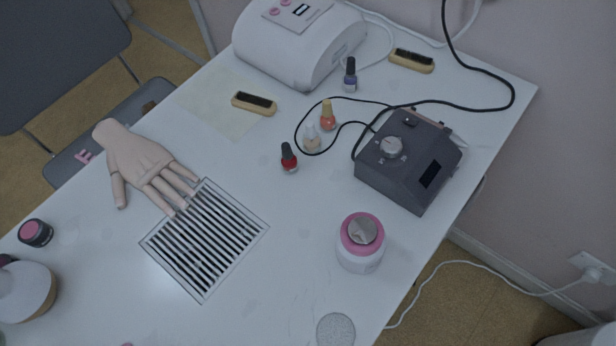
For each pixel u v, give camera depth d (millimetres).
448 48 729
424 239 540
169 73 1825
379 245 453
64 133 1684
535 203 897
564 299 1105
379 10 782
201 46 1906
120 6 2001
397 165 527
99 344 499
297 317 499
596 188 743
